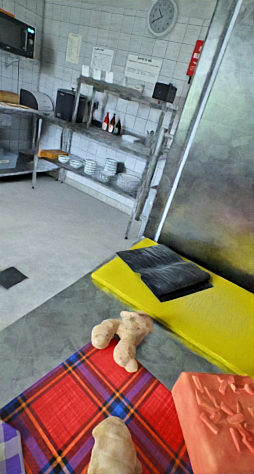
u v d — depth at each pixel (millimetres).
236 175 723
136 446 345
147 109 2856
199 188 787
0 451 306
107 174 2789
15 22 2568
